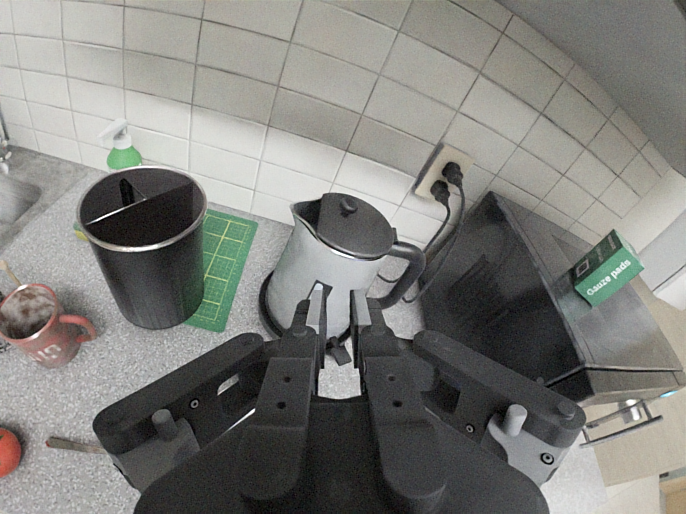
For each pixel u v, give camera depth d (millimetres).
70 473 193
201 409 69
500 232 409
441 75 394
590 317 290
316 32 359
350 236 319
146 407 57
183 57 377
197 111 445
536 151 468
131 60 371
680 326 714
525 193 536
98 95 407
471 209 575
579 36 240
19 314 236
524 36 333
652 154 427
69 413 236
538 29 313
